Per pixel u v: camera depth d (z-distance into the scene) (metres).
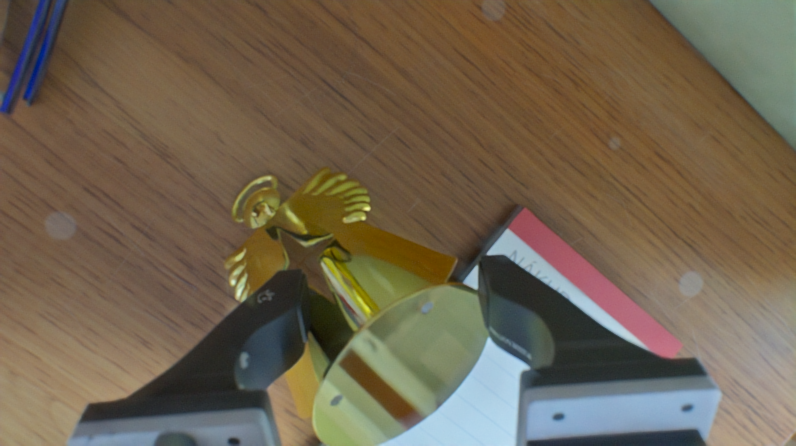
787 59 0.237
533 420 0.135
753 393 0.304
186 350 0.260
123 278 0.252
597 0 0.264
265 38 0.246
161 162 0.247
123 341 0.255
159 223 0.250
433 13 0.254
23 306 0.248
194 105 0.246
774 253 0.294
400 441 0.271
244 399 0.137
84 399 0.256
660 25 0.269
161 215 0.250
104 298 0.252
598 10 0.264
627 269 0.284
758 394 0.304
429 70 0.257
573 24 0.264
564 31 0.264
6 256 0.244
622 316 0.277
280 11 0.245
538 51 0.263
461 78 0.260
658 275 0.287
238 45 0.245
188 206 0.251
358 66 0.253
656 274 0.287
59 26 0.220
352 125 0.256
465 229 0.270
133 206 0.248
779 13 0.219
